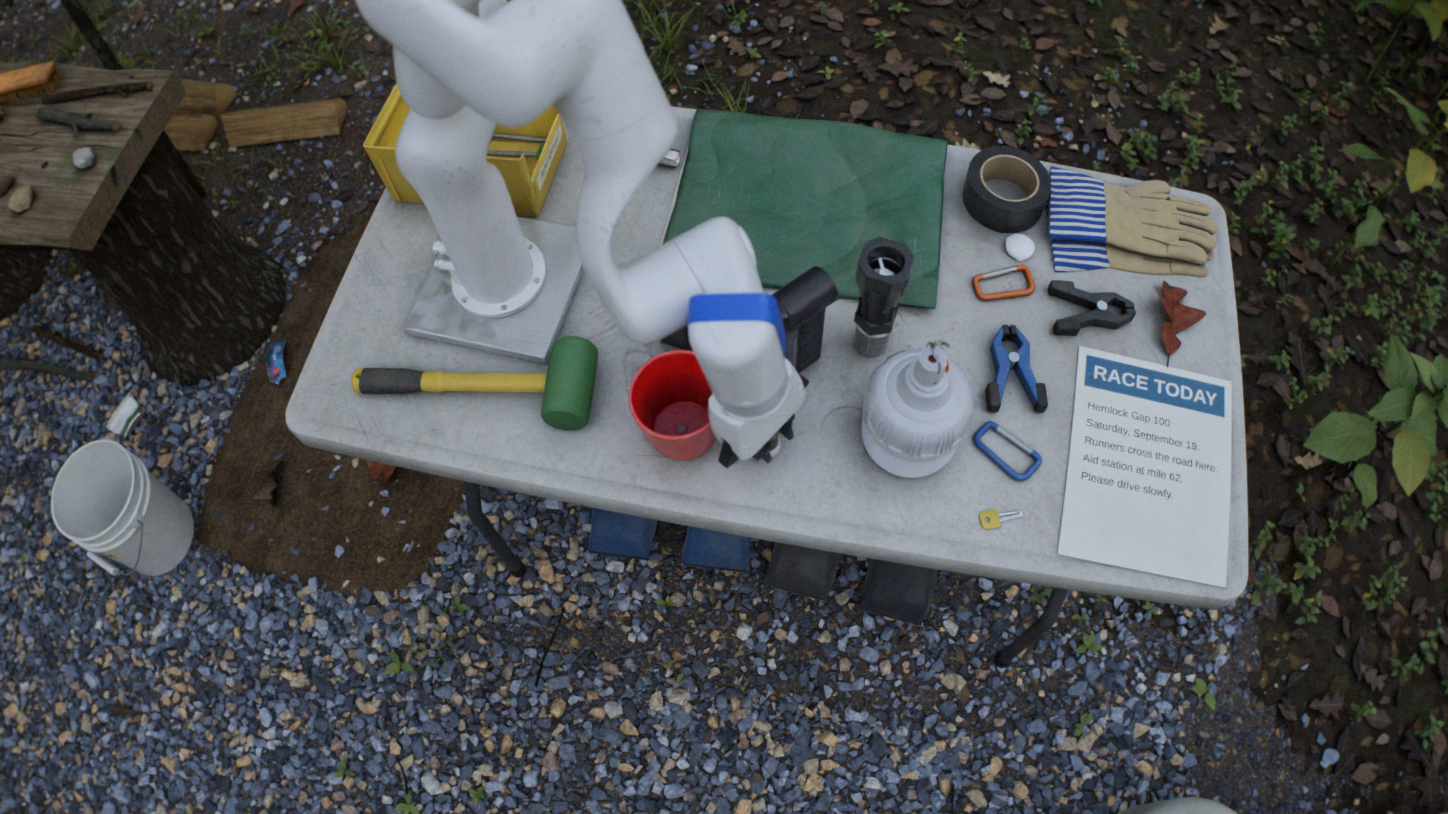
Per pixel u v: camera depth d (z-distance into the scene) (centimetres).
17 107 165.3
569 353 111.1
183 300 190.7
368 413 115.5
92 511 177.5
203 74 261.2
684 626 175.3
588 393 110.4
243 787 162.5
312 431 114.8
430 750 166.1
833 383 113.6
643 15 253.4
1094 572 100.4
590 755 165.1
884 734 163.5
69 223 146.9
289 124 239.0
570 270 121.4
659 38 247.8
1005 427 109.5
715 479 108.8
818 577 171.3
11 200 147.5
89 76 166.6
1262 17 246.5
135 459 171.4
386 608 179.7
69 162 154.6
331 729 168.3
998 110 230.3
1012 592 173.6
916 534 104.3
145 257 176.4
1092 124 227.5
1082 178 123.6
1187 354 112.5
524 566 180.4
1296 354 192.3
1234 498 103.0
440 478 191.6
